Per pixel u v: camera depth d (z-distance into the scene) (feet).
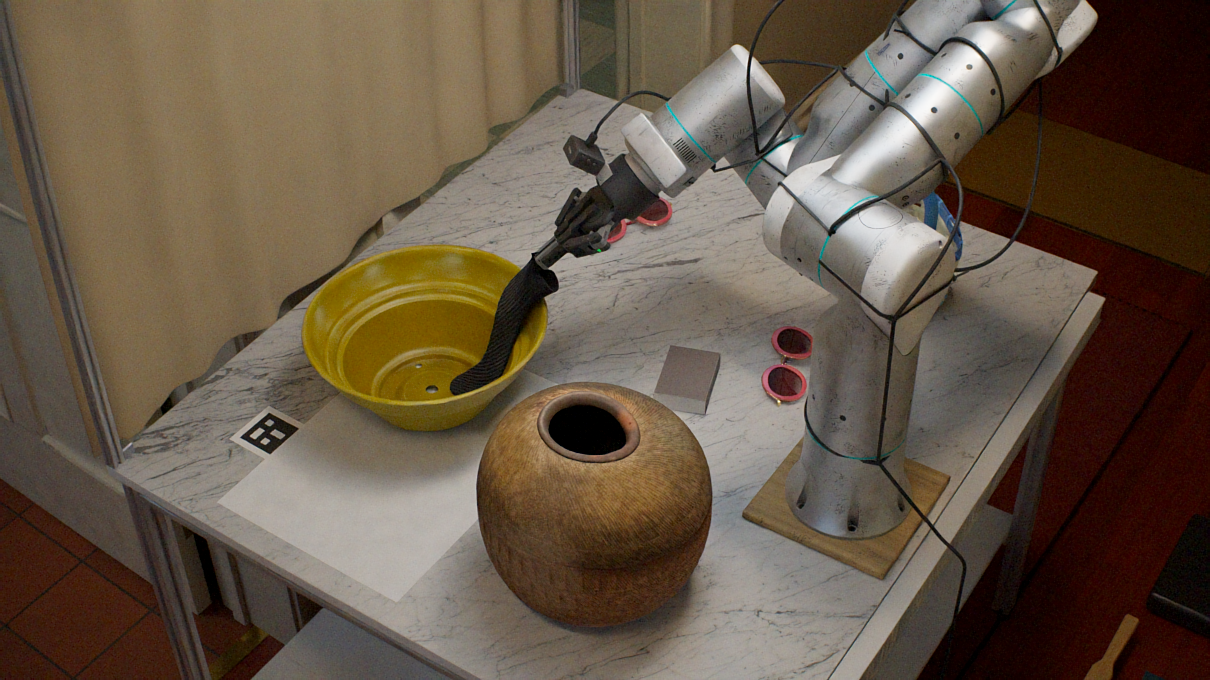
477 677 5.991
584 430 6.468
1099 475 10.259
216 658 9.177
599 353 7.390
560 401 6.007
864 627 6.185
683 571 5.955
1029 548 9.773
